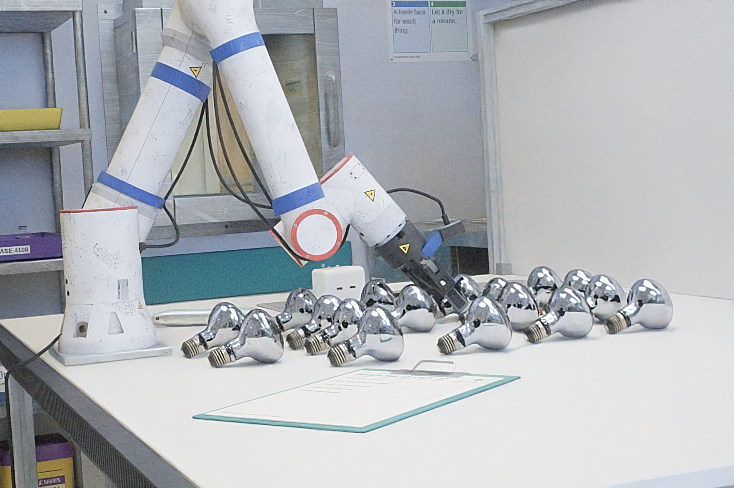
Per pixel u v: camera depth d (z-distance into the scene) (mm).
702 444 1145
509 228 2954
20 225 3612
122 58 3633
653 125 2399
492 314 1751
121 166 2057
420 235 2122
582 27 2601
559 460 1116
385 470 1115
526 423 1280
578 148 2650
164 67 2062
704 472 1059
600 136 2570
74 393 1641
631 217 2490
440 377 1559
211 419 1389
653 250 2430
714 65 2219
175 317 2283
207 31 1952
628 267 2512
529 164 2845
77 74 3212
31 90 3612
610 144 2539
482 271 3551
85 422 1452
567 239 2718
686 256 2335
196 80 2067
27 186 3616
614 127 2521
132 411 1472
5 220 3595
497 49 2942
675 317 2030
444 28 4129
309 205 1968
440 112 4134
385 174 4063
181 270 3790
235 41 1936
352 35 4001
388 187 4068
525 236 2887
